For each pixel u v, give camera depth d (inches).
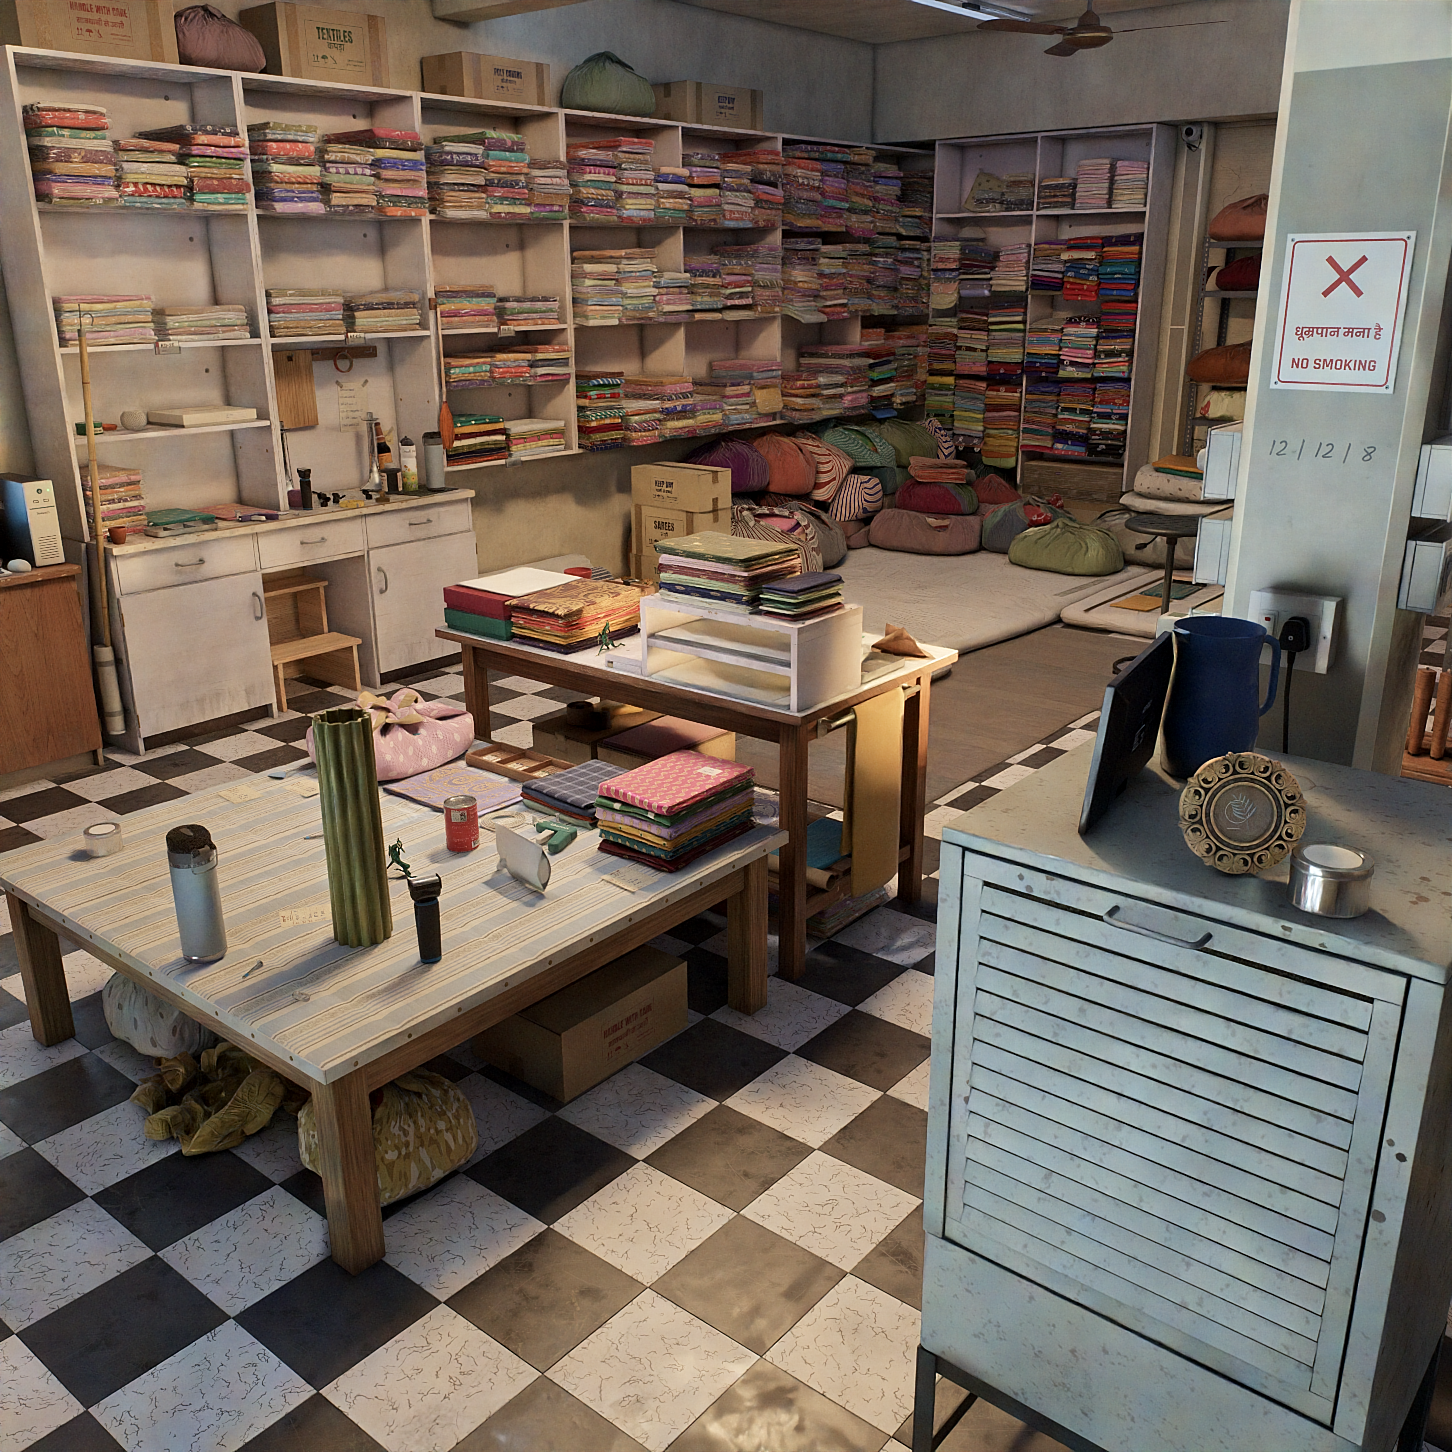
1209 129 290.03
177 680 196.29
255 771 188.64
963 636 241.62
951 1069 64.98
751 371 294.13
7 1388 84.07
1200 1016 55.69
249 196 198.12
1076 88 296.89
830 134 318.78
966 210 334.15
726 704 125.24
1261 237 279.07
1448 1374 84.08
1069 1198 62.06
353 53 206.80
